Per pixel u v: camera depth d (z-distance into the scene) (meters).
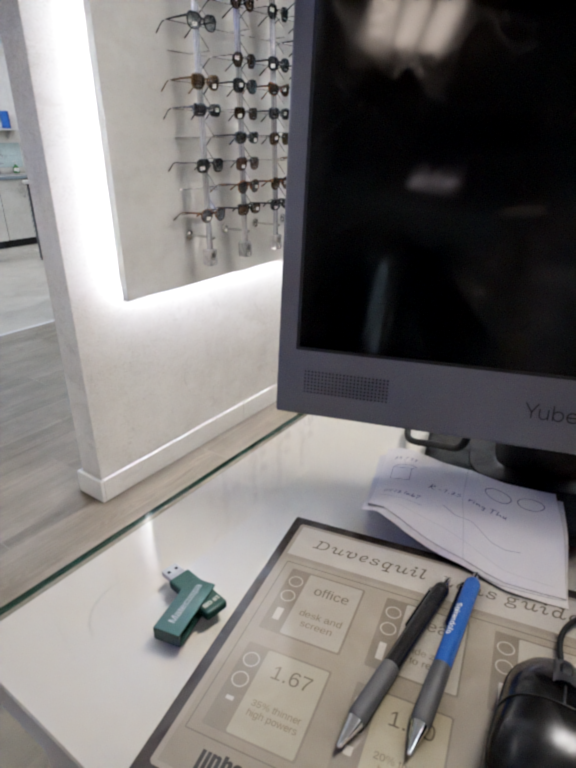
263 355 2.774
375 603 0.362
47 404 2.934
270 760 0.271
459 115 0.367
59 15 1.575
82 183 1.754
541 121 0.352
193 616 0.345
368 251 0.406
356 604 0.361
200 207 2.069
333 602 0.363
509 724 0.253
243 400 2.726
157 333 2.162
